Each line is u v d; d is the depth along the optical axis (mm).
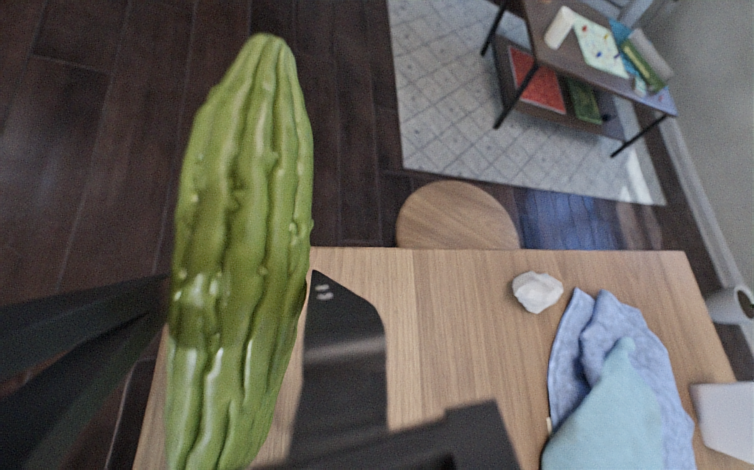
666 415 338
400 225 629
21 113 767
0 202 704
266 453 212
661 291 499
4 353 69
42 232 715
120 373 98
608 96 1963
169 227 812
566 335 365
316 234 965
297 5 1226
